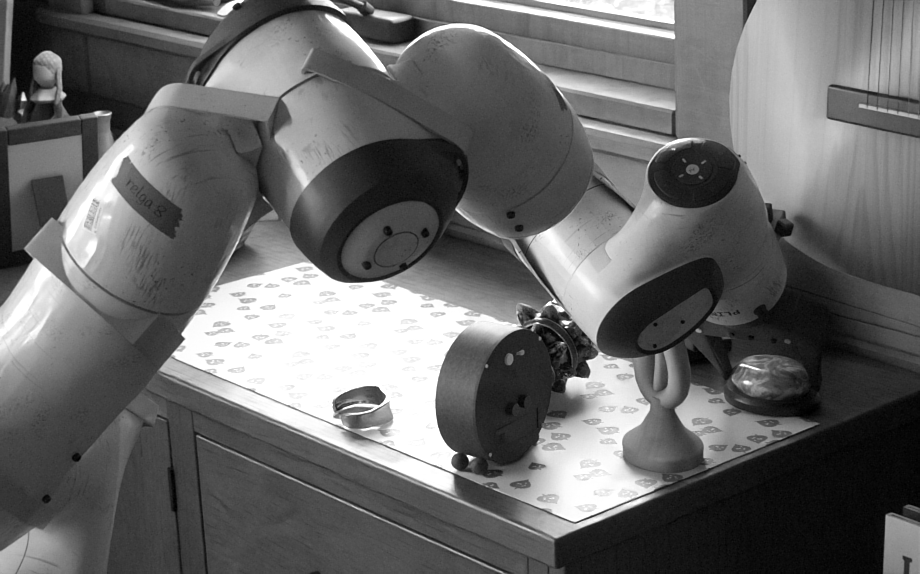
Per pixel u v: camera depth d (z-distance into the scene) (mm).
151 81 2973
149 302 1425
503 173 1500
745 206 1726
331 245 1392
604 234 1752
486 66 1463
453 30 1484
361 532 1998
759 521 1938
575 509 1811
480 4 2571
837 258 1905
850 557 2037
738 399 2004
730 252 1748
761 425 1969
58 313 1438
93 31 3024
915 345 2090
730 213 1716
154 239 1400
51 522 1578
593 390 2071
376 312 2315
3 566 1582
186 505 2226
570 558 1775
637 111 2305
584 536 1780
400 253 1409
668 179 1716
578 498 1832
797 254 2179
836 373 2090
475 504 1833
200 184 1390
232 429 2125
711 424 1977
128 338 1431
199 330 2282
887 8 1816
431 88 1462
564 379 2057
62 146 2489
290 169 1405
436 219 1416
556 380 2039
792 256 2185
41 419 1460
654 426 1889
